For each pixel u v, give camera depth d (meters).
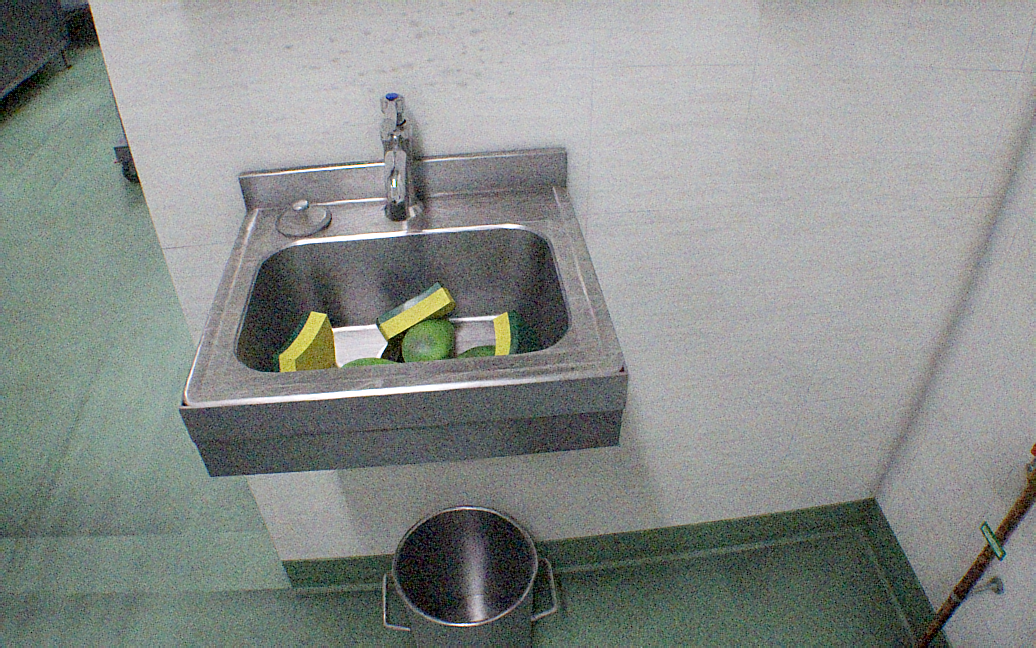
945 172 0.973
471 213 0.868
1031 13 0.829
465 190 0.908
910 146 0.942
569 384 0.650
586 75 0.844
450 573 1.340
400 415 0.653
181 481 1.653
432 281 0.876
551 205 0.880
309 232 0.837
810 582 1.418
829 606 1.372
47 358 2.007
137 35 0.751
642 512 1.385
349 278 0.862
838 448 1.335
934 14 0.824
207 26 0.757
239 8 0.750
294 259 0.837
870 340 1.165
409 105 0.845
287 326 0.856
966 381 1.138
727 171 0.943
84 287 2.290
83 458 1.703
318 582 1.425
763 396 1.219
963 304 1.134
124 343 2.057
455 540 1.286
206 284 0.967
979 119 0.923
